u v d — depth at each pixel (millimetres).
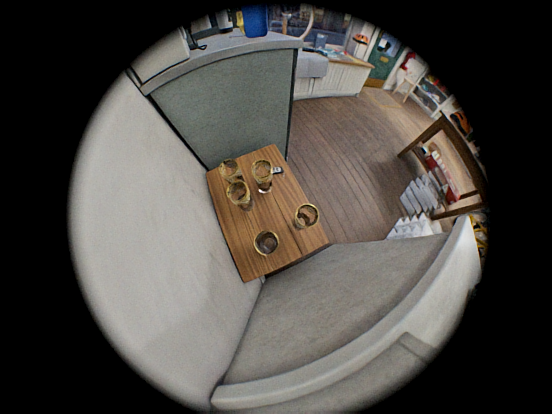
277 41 196
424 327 84
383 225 945
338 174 1044
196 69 199
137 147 160
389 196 1010
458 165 1254
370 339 97
